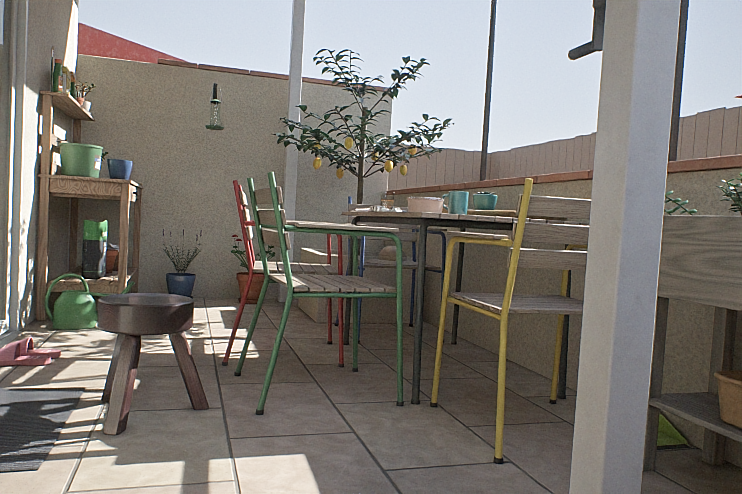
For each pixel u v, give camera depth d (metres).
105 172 4.543
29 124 3.223
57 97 3.484
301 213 4.995
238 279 4.594
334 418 2.070
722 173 1.937
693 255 1.583
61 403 2.051
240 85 4.787
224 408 2.109
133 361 1.872
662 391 2.142
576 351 2.619
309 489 1.518
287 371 2.662
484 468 1.713
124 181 3.549
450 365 2.953
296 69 4.694
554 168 7.309
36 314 3.549
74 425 1.866
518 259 1.816
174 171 4.685
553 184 2.834
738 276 1.452
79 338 3.083
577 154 6.886
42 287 3.466
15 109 3.086
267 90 4.851
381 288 2.229
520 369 2.953
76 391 2.192
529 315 2.987
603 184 1.090
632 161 1.039
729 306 1.472
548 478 1.669
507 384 2.654
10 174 3.052
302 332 3.584
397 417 2.119
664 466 1.805
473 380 2.690
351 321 4.011
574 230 1.833
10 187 3.062
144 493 1.447
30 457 1.603
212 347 3.050
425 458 1.762
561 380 2.473
